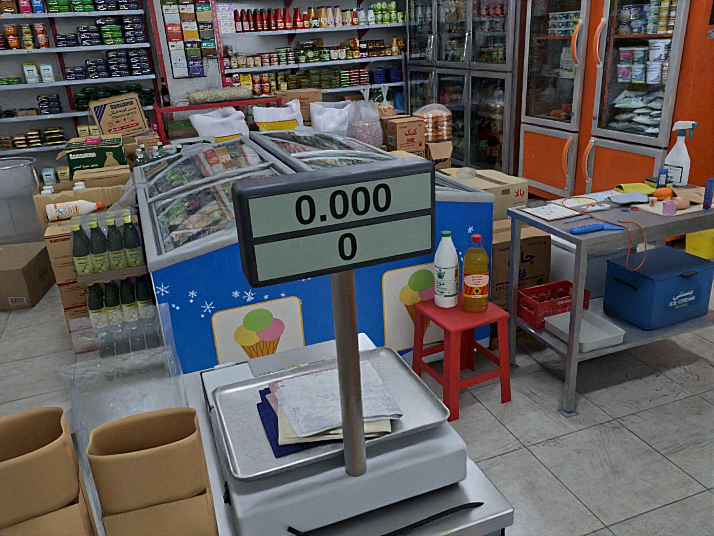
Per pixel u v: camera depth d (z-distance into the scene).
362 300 2.441
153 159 4.665
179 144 4.100
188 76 6.220
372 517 0.800
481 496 0.824
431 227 0.670
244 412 0.888
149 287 2.879
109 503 0.639
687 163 2.558
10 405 2.673
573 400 2.345
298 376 0.966
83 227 2.918
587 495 1.967
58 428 0.664
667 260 2.528
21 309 3.641
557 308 2.525
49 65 5.835
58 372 2.912
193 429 0.699
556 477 2.052
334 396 0.882
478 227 2.521
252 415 0.880
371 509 0.795
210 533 0.682
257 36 6.637
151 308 2.765
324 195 0.612
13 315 3.566
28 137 5.943
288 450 0.797
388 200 0.640
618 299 2.555
